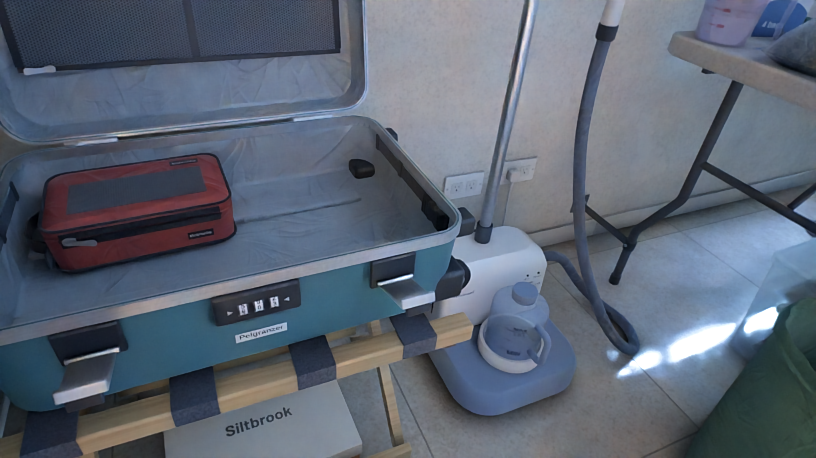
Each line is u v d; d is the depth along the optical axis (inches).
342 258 22.57
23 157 27.70
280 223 30.99
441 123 47.76
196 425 36.53
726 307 57.88
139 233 25.75
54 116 30.36
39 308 24.06
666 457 42.07
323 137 35.07
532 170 55.99
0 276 23.02
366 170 35.89
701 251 66.56
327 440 36.30
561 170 58.39
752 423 32.66
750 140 70.60
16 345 18.48
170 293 19.96
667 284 60.50
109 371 18.42
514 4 43.60
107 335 19.55
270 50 33.63
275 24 33.09
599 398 46.42
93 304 24.00
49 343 19.02
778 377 31.13
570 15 46.56
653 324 54.78
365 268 23.74
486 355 43.94
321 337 26.12
